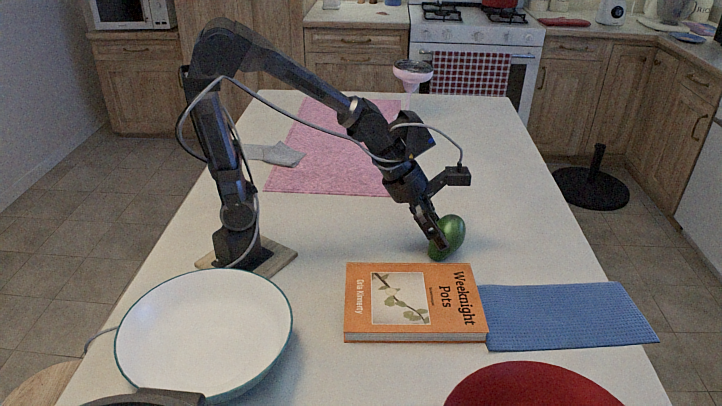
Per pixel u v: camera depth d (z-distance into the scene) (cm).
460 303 80.5
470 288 83.5
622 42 269.1
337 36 279.7
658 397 67.4
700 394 169.5
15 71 275.1
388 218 106.3
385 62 285.6
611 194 281.6
